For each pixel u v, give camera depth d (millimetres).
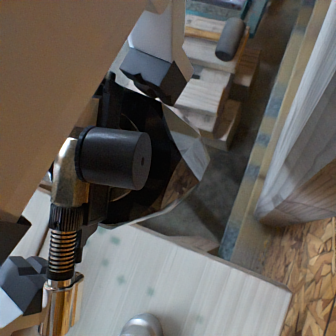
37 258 114
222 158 1171
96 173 86
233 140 1175
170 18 88
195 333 255
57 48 54
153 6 80
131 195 116
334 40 135
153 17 92
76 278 102
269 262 680
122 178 85
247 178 910
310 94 173
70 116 64
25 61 51
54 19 51
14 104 52
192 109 962
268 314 246
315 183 182
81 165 87
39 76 54
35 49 51
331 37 157
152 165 114
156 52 100
